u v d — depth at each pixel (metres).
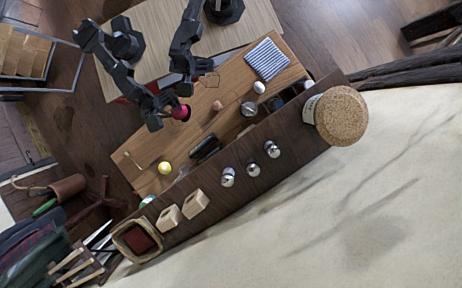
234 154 0.604
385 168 0.335
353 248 0.246
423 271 0.141
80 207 1.977
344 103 0.411
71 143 1.964
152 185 1.030
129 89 0.564
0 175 1.207
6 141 1.425
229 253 0.446
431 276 0.128
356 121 0.416
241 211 0.615
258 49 0.883
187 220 0.649
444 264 0.125
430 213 0.190
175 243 0.669
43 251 0.951
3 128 1.436
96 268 0.756
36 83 1.856
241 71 0.912
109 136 1.927
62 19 1.707
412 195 0.238
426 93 0.410
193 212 0.561
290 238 0.363
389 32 1.602
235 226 0.551
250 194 0.623
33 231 1.016
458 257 0.116
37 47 1.537
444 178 0.207
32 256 0.813
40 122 1.941
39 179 1.657
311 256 0.289
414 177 0.260
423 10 1.492
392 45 1.626
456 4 0.782
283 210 0.469
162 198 0.640
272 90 0.921
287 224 0.410
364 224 0.269
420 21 1.260
